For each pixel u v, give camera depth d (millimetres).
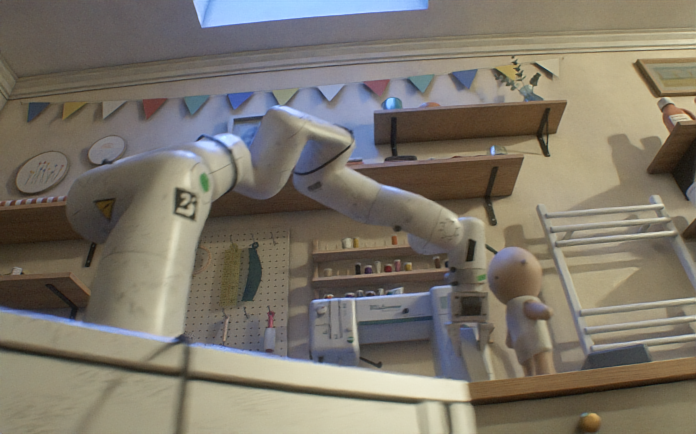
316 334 1076
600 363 806
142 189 493
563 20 2285
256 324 1535
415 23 2279
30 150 2132
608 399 740
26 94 2380
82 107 2299
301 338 1517
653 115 2049
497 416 739
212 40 2292
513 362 1428
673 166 1807
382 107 2007
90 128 2196
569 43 2347
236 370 238
